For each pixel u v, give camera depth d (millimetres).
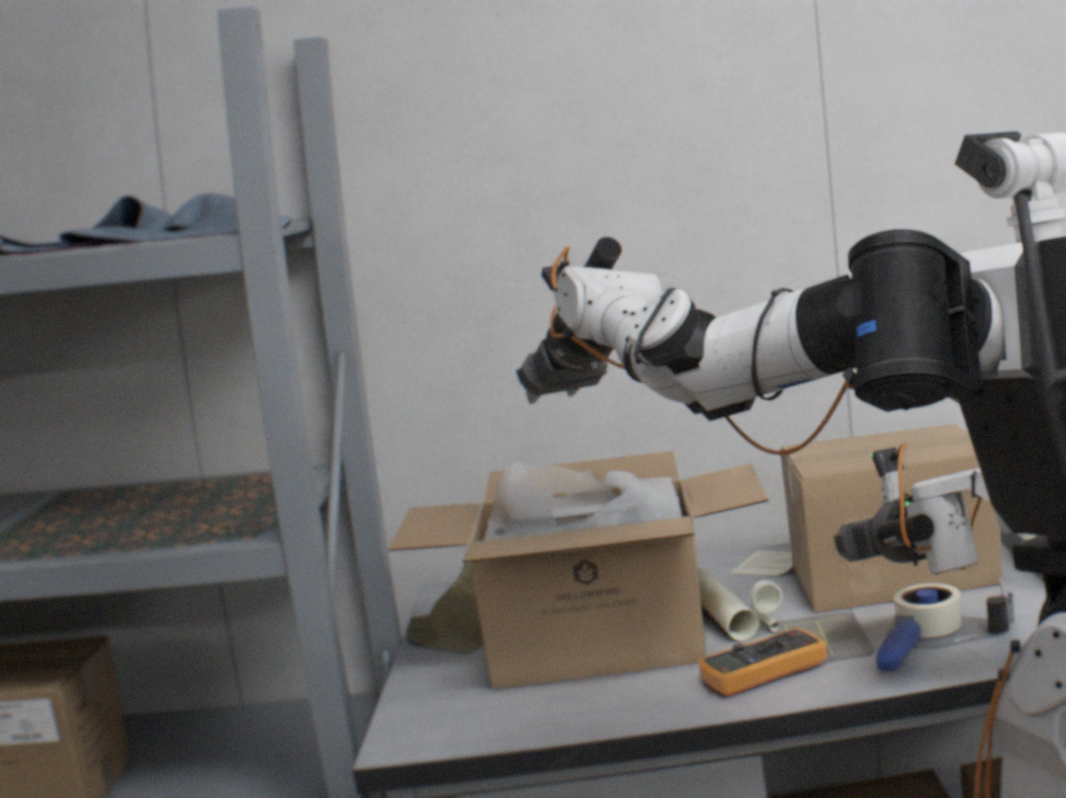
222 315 2145
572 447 2285
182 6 2094
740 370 1242
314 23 2142
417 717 1675
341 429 2028
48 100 2057
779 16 2302
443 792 1579
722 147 2299
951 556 1593
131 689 2153
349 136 2168
